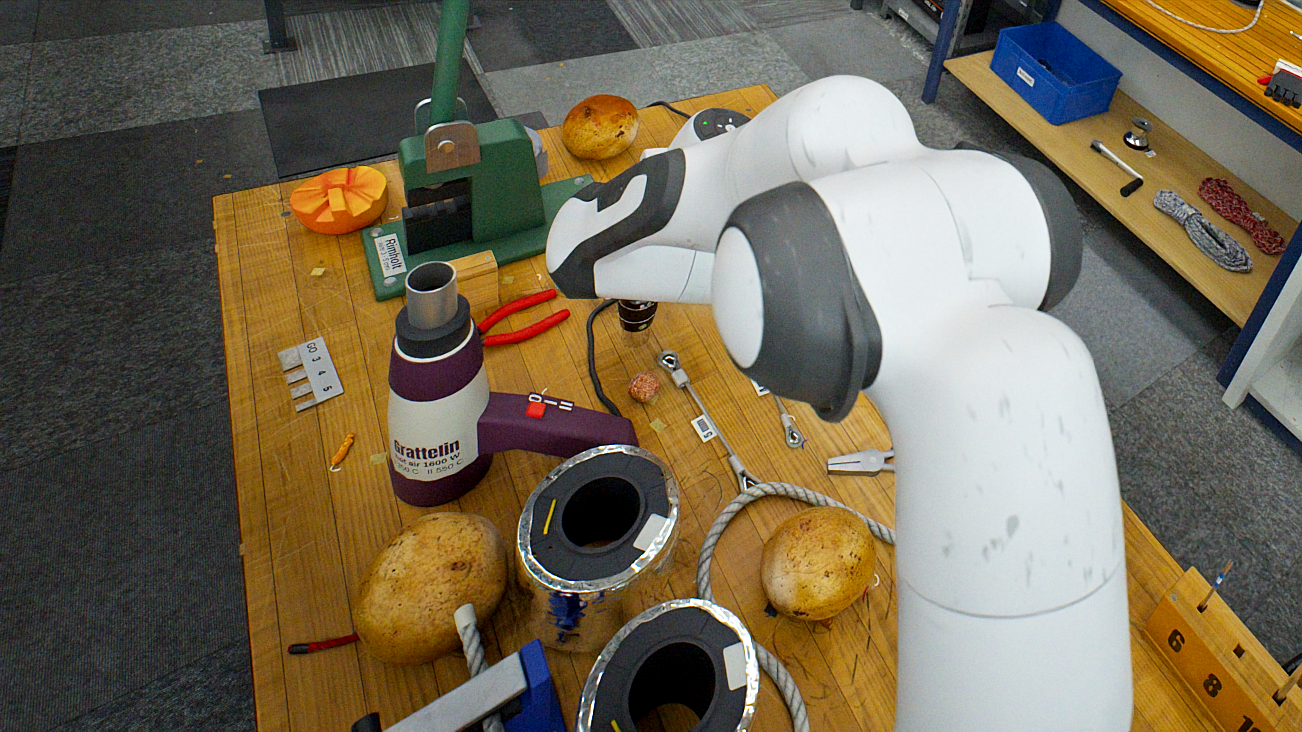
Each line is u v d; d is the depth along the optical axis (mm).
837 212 410
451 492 780
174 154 2099
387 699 653
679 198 581
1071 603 348
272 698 637
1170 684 803
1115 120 3021
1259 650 781
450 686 669
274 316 903
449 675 675
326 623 685
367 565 726
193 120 2209
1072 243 479
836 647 761
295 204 981
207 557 1398
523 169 1026
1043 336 384
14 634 1256
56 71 2239
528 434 790
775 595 736
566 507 723
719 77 2979
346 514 756
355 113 2371
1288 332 2195
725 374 978
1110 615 361
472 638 638
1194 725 778
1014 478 348
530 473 827
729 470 879
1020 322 391
